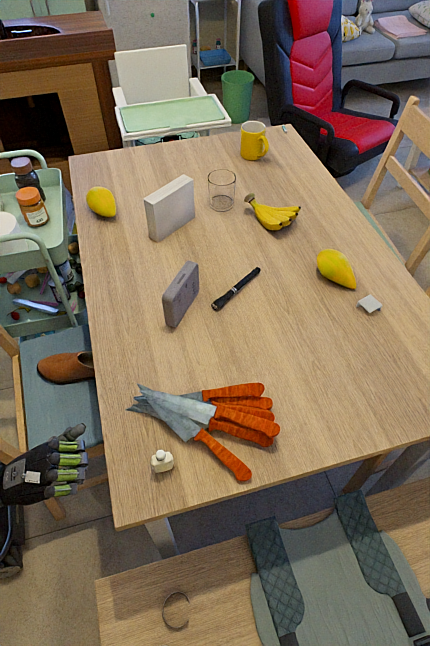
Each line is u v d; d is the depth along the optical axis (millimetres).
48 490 594
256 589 898
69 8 2517
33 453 623
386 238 1632
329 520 982
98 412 1153
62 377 1189
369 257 1117
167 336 959
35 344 1297
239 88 2858
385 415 837
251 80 2953
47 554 1349
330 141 2281
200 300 1026
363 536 957
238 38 3060
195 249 1139
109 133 2167
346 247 1141
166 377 893
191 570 926
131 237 1170
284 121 2480
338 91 2674
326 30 2428
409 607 872
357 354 927
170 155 1429
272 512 1425
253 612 878
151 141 1810
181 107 1640
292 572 913
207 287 1052
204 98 1680
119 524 715
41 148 2625
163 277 1074
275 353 930
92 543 1368
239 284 1035
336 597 888
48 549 1358
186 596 885
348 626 858
